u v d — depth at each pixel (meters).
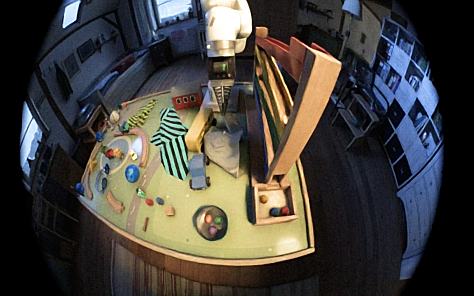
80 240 0.456
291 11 1.357
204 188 0.377
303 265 0.574
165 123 0.563
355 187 0.797
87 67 0.954
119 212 0.334
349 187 0.813
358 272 0.362
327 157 1.007
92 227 0.623
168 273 0.574
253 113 0.554
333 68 0.096
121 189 0.392
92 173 0.430
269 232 0.318
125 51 1.991
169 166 0.444
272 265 0.615
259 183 0.385
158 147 0.499
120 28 1.480
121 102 1.568
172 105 0.656
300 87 0.137
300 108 0.148
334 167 0.943
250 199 0.376
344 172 0.900
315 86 0.119
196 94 0.572
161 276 0.552
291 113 0.175
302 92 0.134
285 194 0.357
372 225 0.539
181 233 0.323
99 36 0.901
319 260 0.563
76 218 0.590
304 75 0.122
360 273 0.344
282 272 0.576
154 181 0.416
